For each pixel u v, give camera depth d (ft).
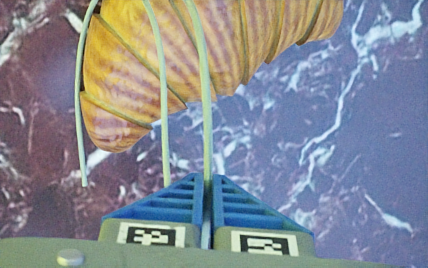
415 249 1.929
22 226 1.778
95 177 1.789
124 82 1.645
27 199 1.773
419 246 1.929
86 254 0.742
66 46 1.744
